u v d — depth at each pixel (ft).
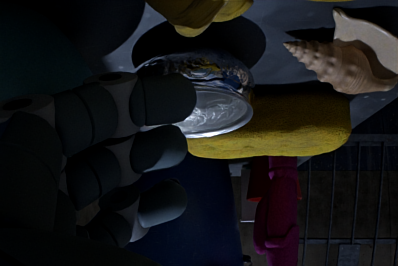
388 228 4.375
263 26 0.701
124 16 0.693
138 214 0.539
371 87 0.728
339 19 0.618
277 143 1.090
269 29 0.711
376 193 4.460
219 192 1.830
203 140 1.120
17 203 0.195
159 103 0.406
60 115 0.346
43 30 0.582
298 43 0.704
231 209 1.880
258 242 1.617
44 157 0.266
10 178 0.209
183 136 0.504
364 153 4.547
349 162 4.598
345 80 0.710
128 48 0.832
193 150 1.247
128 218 0.534
